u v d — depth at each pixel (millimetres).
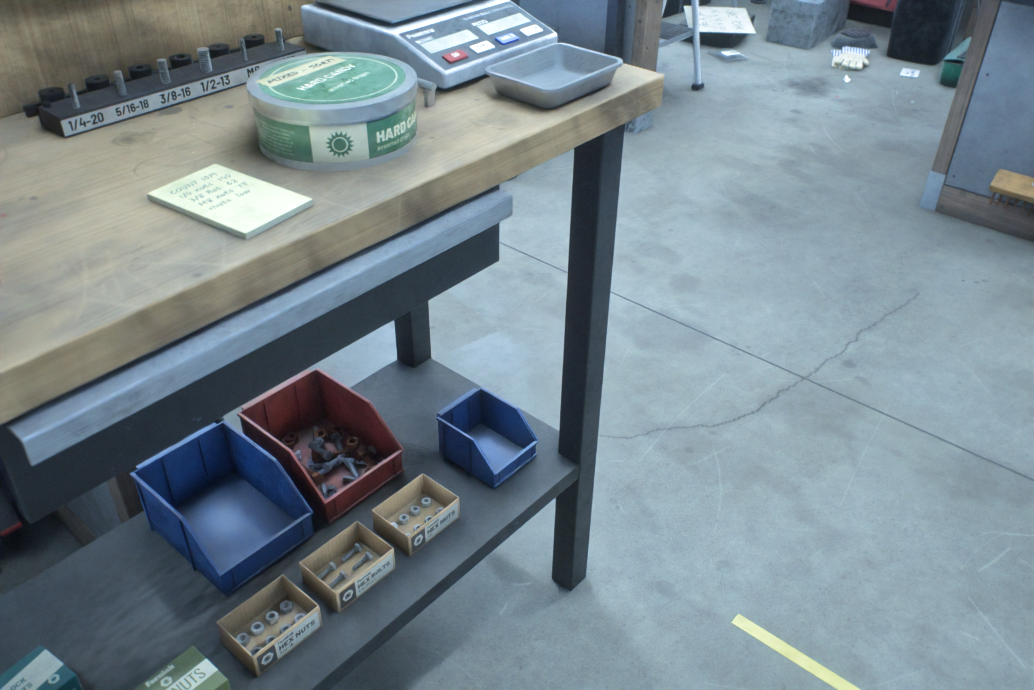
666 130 3243
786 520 1700
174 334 678
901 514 1715
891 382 2049
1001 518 1709
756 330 2214
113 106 915
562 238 2584
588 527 1504
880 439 1890
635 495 1749
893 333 2209
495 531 1272
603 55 1033
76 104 898
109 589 1183
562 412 1355
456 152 875
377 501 1318
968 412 1965
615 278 2407
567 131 960
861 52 3913
